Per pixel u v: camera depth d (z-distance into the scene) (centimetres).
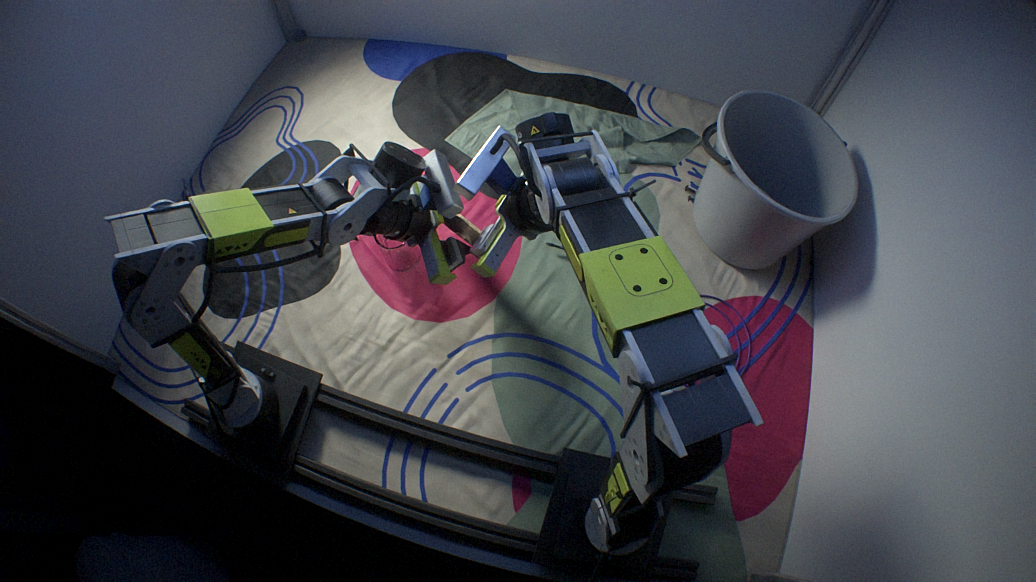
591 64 103.9
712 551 64.8
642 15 86.9
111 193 70.4
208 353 47.3
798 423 73.0
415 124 98.6
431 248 64.2
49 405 138.4
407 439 72.9
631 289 33.3
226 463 147.8
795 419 73.3
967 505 28.8
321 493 69.0
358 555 137.5
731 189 69.9
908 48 53.2
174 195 90.4
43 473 118.7
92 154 62.5
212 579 117.5
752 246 75.8
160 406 73.2
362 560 136.9
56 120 51.0
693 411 26.8
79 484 136.0
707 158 95.8
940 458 36.4
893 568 36.4
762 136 81.5
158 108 76.9
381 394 75.8
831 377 69.1
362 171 55.2
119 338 78.1
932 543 31.8
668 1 81.5
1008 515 22.1
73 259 63.4
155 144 79.5
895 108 58.8
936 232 46.7
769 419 73.6
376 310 81.7
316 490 69.2
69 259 62.3
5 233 45.1
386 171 54.7
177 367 76.3
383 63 107.3
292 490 68.9
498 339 79.8
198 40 80.9
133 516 134.3
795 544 61.3
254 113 102.0
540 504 69.0
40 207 52.4
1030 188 27.7
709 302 82.5
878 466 48.4
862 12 63.8
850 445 57.2
